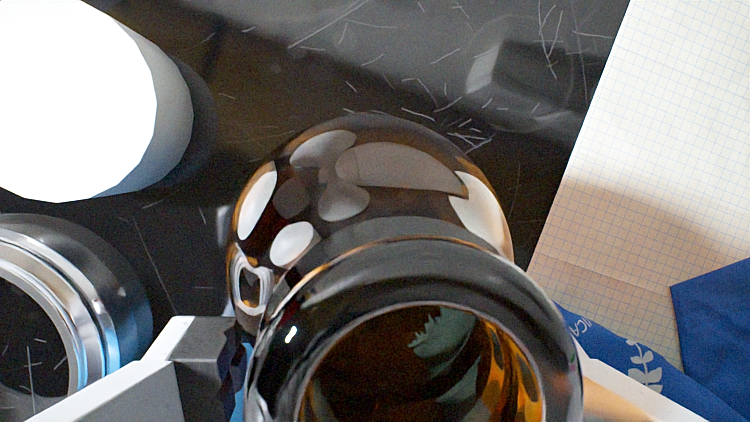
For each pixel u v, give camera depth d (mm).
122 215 195
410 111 201
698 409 210
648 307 221
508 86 203
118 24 150
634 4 203
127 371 79
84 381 177
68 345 171
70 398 72
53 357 200
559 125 207
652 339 223
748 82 212
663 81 208
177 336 89
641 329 222
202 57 191
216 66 192
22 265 171
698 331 223
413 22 196
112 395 73
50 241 182
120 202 195
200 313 203
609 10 203
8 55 148
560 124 207
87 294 180
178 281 201
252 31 191
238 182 198
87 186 155
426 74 199
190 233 199
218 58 191
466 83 201
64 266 178
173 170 195
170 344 87
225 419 88
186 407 87
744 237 221
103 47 150
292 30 192
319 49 194
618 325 221
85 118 152
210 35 190
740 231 220
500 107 204
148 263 199
